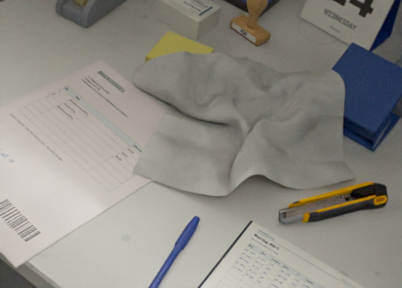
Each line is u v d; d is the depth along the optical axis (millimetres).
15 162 821
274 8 1163
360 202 852
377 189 872
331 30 1128
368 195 863
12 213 767
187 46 1029
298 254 786
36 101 902
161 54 1004
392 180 910
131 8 1093
